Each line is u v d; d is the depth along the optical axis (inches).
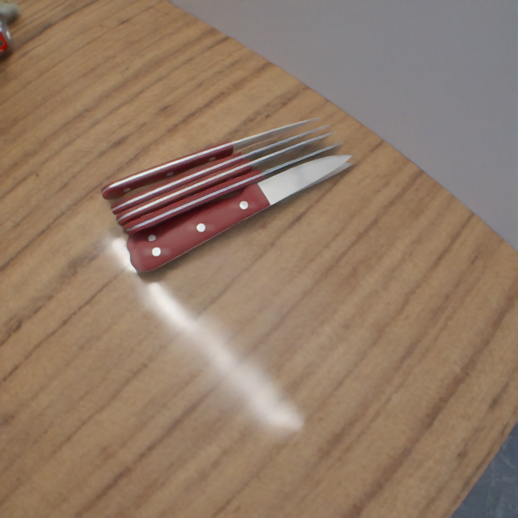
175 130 16.53
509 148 12.05
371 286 13.96
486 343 13.15
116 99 17.29
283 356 12.96
